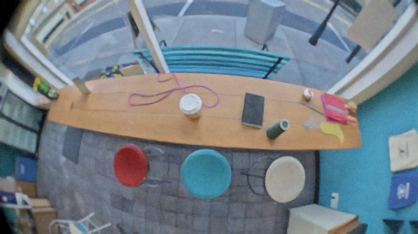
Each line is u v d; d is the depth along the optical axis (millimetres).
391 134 400
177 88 717
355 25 312
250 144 622
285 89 730
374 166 542
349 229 436
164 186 1375
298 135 638
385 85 430
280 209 1289
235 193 1369
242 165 1474
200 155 866
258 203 1325
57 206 965
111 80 750
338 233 466
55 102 707
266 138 632
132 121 650
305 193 1339
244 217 1271
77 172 1312
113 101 692
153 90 714
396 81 309
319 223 710
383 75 372
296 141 628
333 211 848
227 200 1342
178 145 1538
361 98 707
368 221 383
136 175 803
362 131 752
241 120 640
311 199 1305
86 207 1137
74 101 701
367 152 659
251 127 649
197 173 827
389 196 266
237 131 642
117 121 649
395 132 357
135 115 662
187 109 544
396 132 346
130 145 883
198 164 846
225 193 1369
